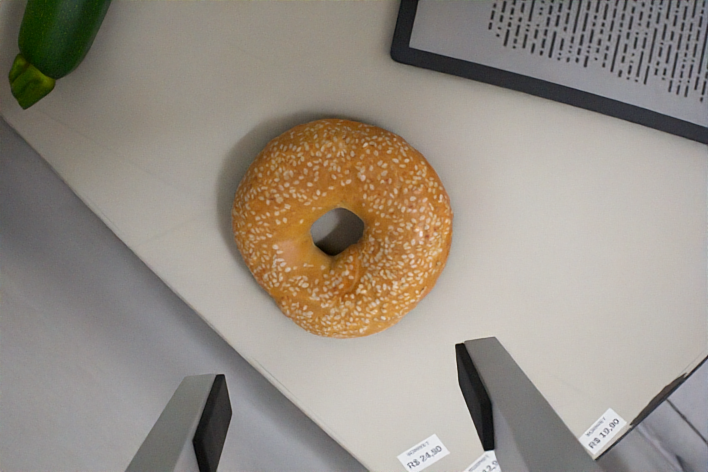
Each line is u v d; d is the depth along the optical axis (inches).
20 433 10.63
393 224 12.12
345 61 12.75
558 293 13.03
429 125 12.77
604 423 13.35
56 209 16.36
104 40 13.23
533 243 12.92
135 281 16.71
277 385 14.09
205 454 5.34
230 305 13.89
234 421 15.41
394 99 12.77
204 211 13.60
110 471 11.54
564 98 12.11
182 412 5.71
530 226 12.87
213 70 13.08
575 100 12.09
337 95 12.88
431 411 13.77
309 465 16.18
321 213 12.63
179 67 13.15
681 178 12.33
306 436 17.06
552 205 12.75
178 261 13.86
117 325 14.89
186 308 17.53
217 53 13.01
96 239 16.76
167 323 16.40
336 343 13.76
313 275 12.71
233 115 13.19
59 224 16.01
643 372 13.09
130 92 13.36
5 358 11.62
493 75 12.20
